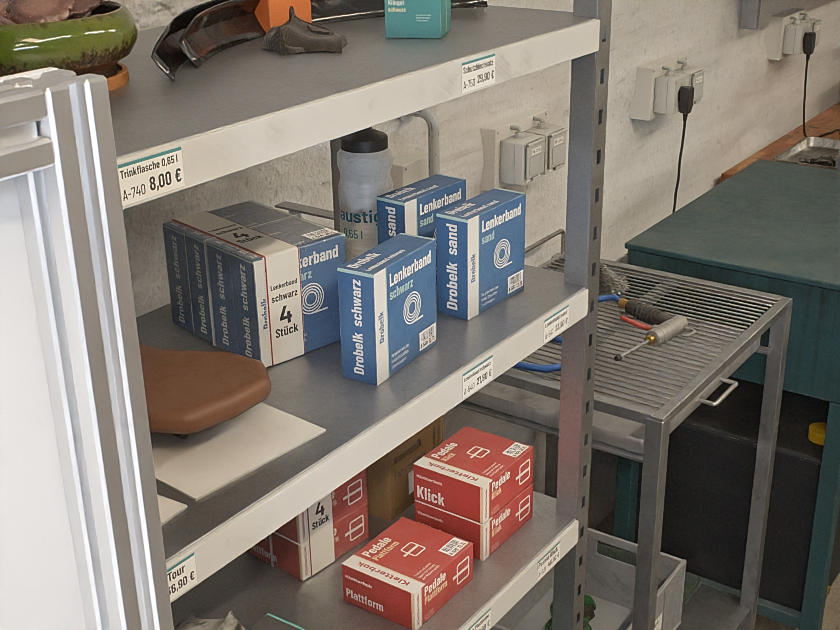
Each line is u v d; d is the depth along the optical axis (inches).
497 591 58.40
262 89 40.35
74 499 20.61
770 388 91.08
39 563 20.67
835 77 161.22
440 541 58.68
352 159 58.41
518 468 62.01
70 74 18.44
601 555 98.75
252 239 50.96
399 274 48.80
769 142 143.64
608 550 105.27
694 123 122.38
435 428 66.46
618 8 102.14
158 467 42.80
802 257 94.67
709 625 97.01
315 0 53.42
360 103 40.38
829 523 96.38
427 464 61.42
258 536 40.89
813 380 93.01
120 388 19.94
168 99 39.10
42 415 20.00
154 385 43.85
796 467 98.43
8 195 18.49
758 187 112.90
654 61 110.95
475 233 54.10
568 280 59.51
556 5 93.68
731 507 103.48
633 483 107.27
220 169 35.44
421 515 62.33
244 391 43.50
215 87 40.79
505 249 56.61
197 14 47.40
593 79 54.95
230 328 51.57
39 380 19.79
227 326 51.72
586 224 57.80
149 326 55.29
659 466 72.41
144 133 34.77
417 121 81.09
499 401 80.26
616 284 90.29
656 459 72.35
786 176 116.21
